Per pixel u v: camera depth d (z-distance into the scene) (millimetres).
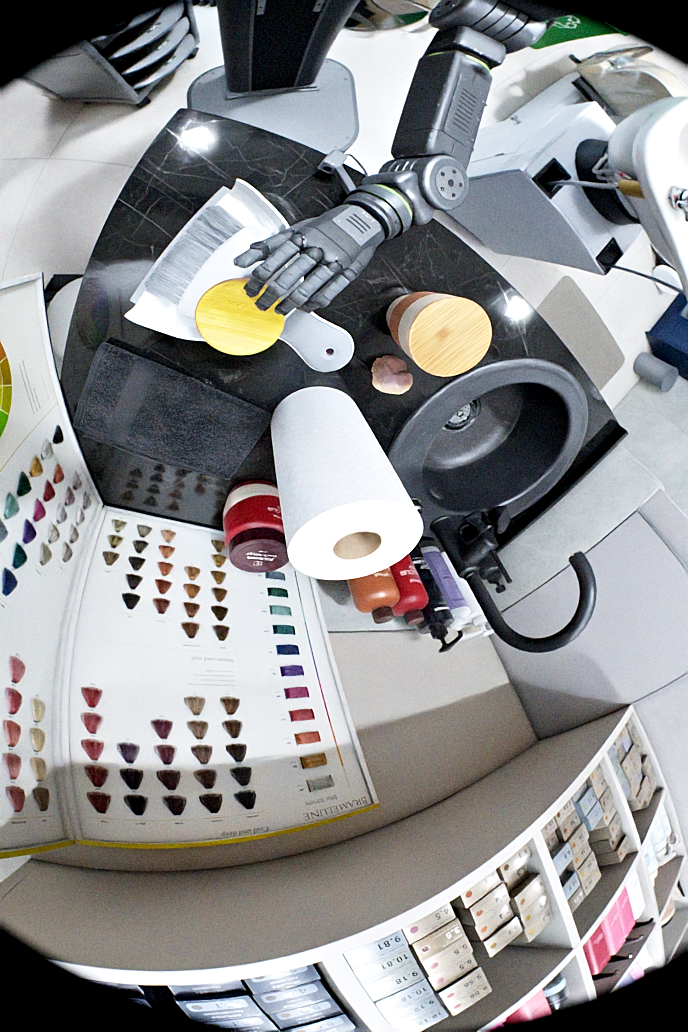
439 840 218
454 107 104
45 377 248
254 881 150
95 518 402
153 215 182
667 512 515
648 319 1291
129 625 345
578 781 247
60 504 307
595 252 515
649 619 490
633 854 148
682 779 268
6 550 195
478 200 591
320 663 475
